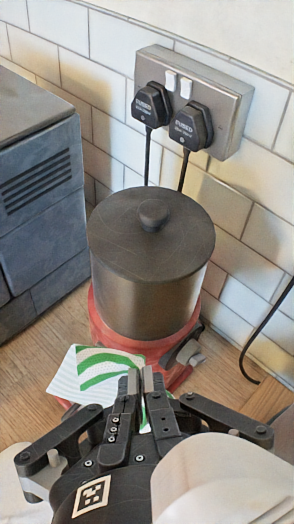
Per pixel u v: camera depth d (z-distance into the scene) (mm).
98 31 517
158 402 214
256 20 366
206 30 412
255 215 507
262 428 177
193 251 373
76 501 124
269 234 508
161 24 448
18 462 174
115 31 496
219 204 544
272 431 176
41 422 615
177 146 539
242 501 65
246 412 514
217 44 413
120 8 476
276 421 376
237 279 606
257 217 507
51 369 674
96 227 388
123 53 509
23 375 664
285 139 414
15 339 706
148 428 283
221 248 593
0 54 731
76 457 196
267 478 72
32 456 178
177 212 401
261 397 528
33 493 174
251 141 448
